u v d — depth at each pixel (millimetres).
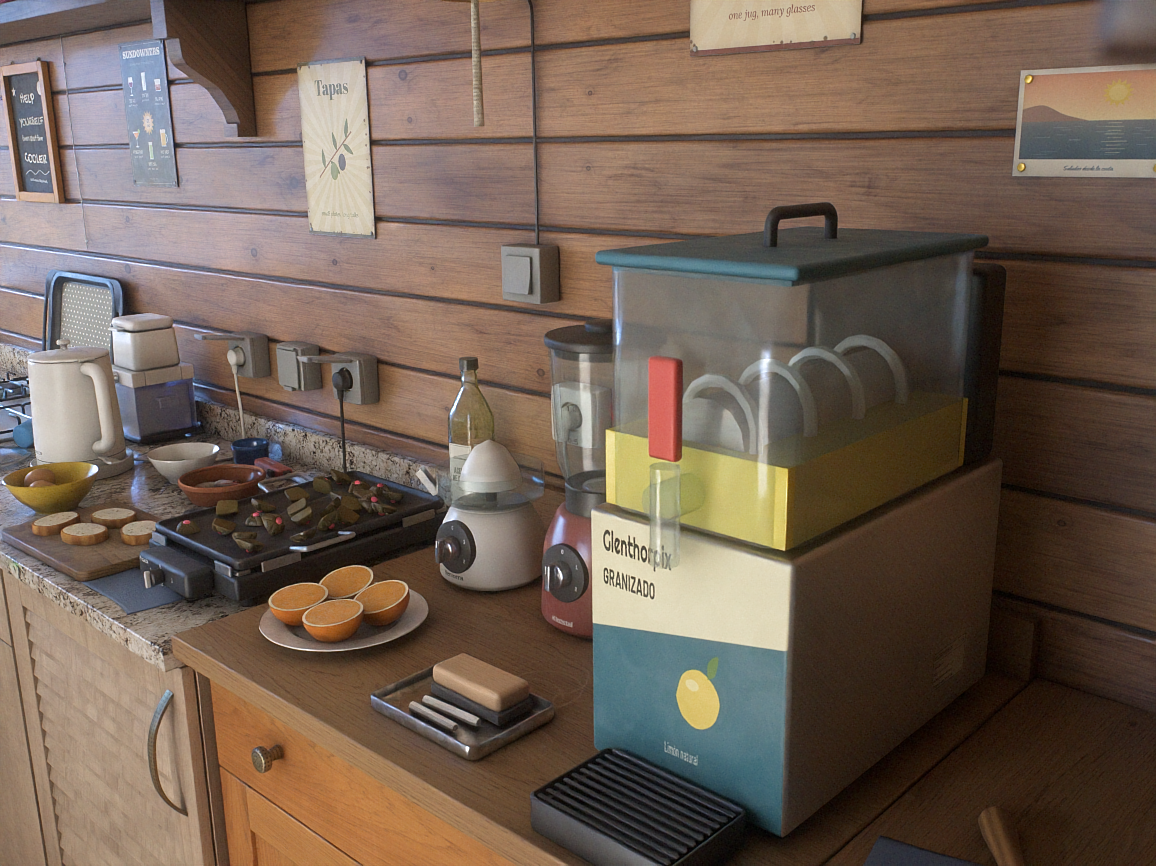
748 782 958
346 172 1950
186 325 2470
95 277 2683
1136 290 1109
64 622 1676
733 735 959
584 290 1621
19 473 1969
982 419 1127
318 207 2027
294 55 1994
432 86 1760
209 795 1487
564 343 1284
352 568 1473
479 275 1771
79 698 1713
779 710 919
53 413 2079
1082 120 1109
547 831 973
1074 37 1102
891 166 1259
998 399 1227
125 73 2422
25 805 1989
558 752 1115
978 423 1122
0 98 2929
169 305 2499
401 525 1692
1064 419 1182
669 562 971
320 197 2017
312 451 2169
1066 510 1199
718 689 961
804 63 1309
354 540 1631
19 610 1806
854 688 994
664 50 1442
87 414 2096
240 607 1526
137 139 2443
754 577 910
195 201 2331
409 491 1800
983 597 1181
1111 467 1159
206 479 2038
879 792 1039
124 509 1844
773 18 1321
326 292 2070
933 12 1200
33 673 1826
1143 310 1108
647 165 1497
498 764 1095
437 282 1845
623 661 1035
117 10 2159
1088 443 1170
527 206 1667
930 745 1118
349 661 1318
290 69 2020
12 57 2813
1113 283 1122
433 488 1531
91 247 2715
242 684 1288
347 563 1620
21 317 3107
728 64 1380
